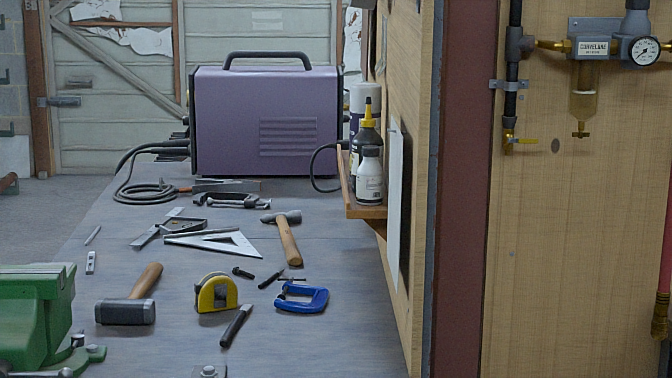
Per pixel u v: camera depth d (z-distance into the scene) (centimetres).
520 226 179.5
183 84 617.0
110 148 629.6
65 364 151.9
